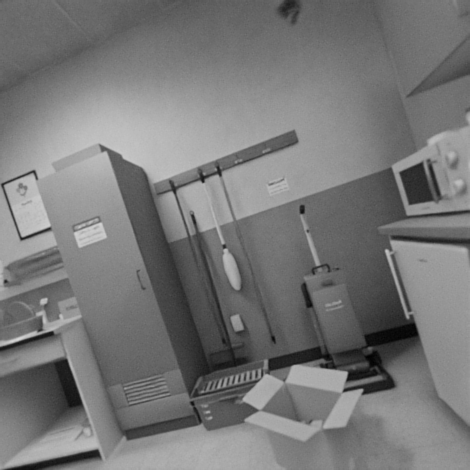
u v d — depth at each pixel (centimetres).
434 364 120.7
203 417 161.1
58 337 161.2
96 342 174.2
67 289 227.4
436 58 99.7
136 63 205.1
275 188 196.8
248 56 193.0
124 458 161.9
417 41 106.2
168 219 210.3
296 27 187.1
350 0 181.1
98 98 211.4
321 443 102.2
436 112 153.7
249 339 207.9
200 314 212.1
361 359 169.4
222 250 205.9
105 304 171.3
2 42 184.1
